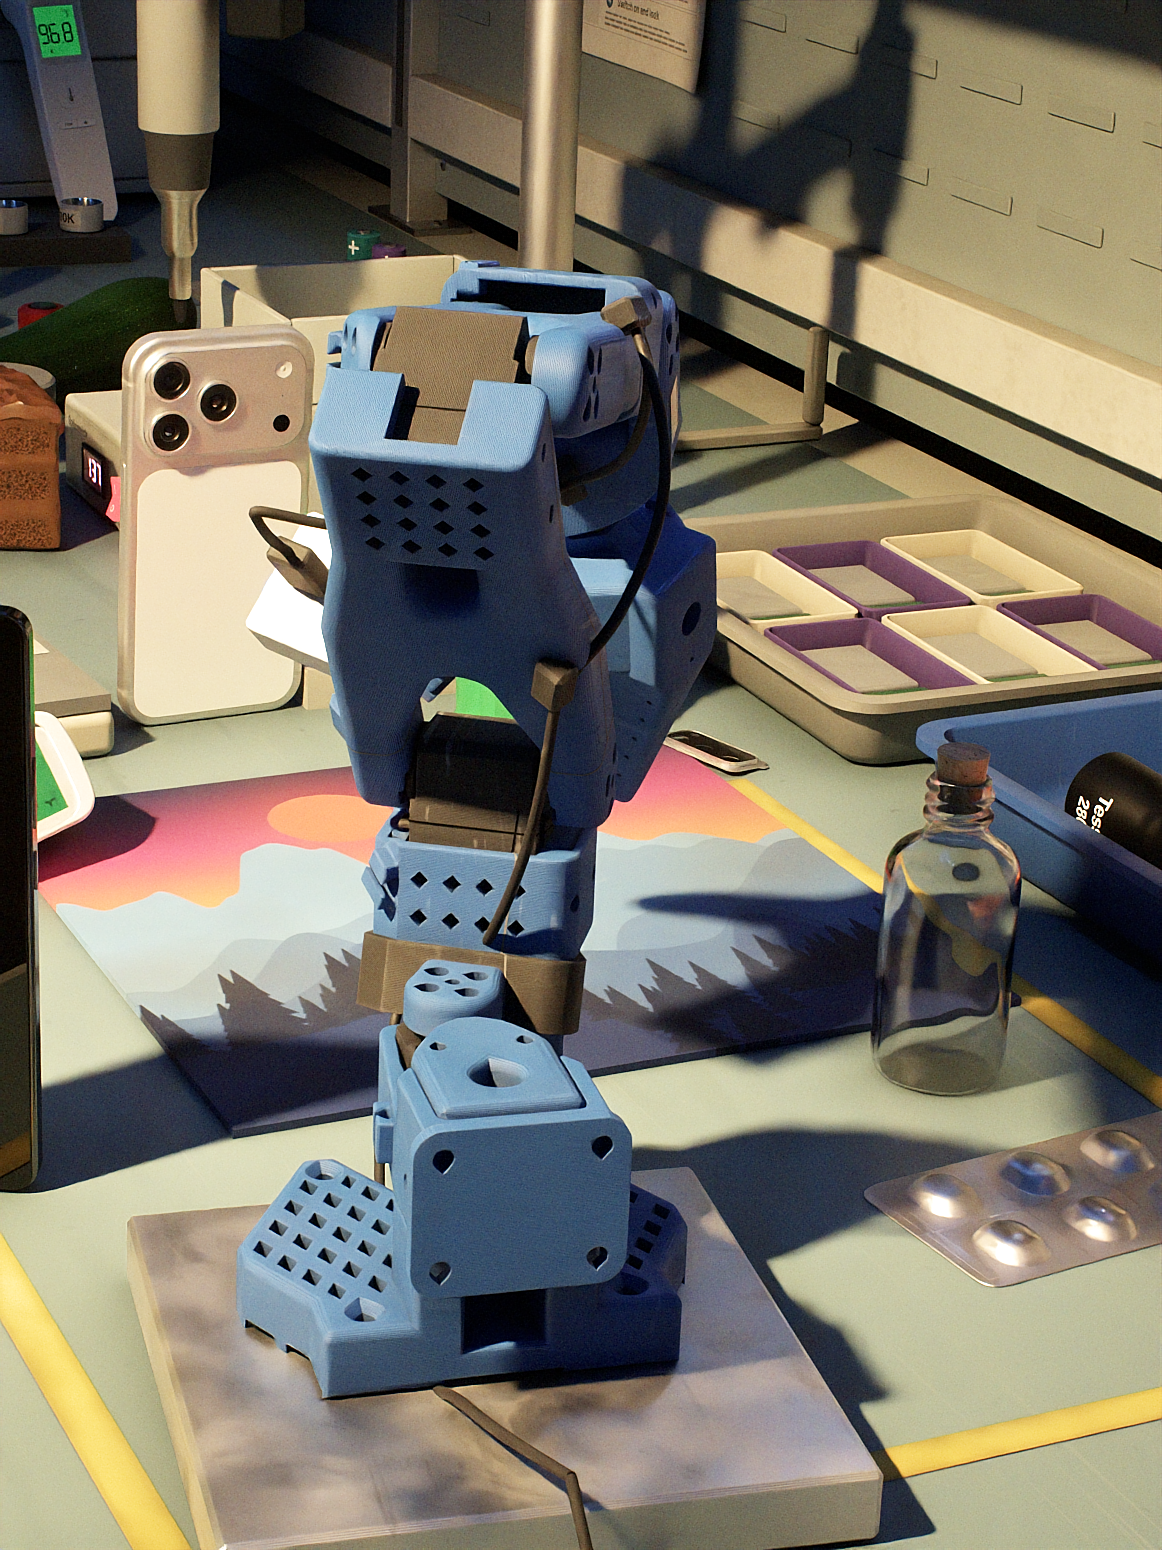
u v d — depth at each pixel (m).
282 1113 0.932
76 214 1.980
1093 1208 0.892
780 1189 0.907
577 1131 0.743
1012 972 1.050
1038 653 1.305
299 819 1.143
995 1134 0.943
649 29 1.825
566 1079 0.760
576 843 0.813
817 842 1.148
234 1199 0.889
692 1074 0.972
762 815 1.163
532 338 0.730
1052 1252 0.878
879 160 1.616
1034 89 1.491
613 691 0.932
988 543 1.433
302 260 2.015
